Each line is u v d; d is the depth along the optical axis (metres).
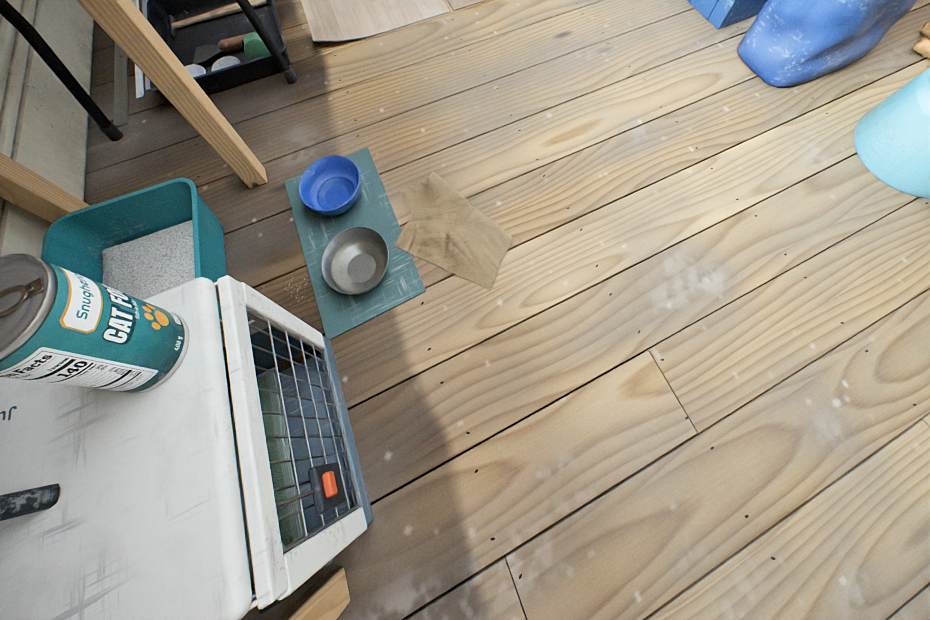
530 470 0.538
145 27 0.481
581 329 0.624
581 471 0.537
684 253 0.683
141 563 0.251
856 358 0.602
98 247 0.653
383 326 0.628
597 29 0.951
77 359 0.232
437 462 0.543
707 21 0.963
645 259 0.687
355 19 0.969
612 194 0.738
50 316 0.211
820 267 0.669
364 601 0.477
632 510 0.516
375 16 0.974
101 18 0.444
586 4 0.996
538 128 0.812
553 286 0.657
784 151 0.781
